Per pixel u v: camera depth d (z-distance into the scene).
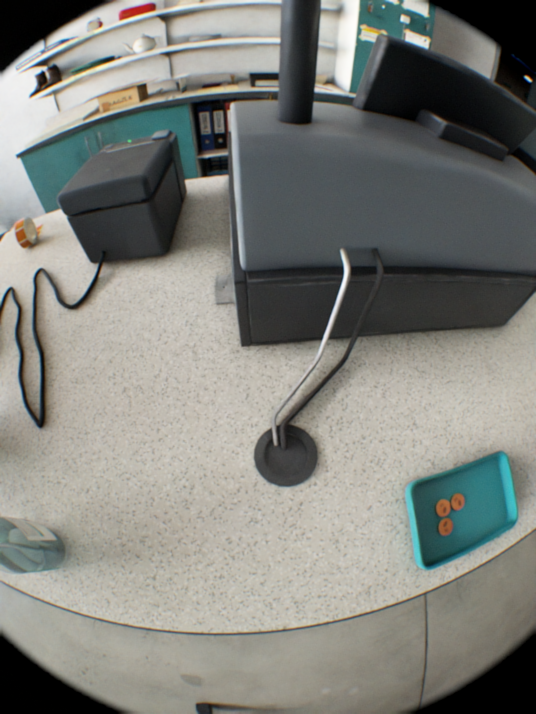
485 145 0.178
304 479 0.261
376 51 0.132
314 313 0.286
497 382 0.314
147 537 0.229
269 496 0.255
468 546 0.211
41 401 0.285
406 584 0.205
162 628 0.180
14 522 0.167
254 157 0.152
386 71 0.149
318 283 0.248
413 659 0.621
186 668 0.638
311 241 0.219
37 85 0.798
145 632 0.719
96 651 0.605
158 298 0.369
